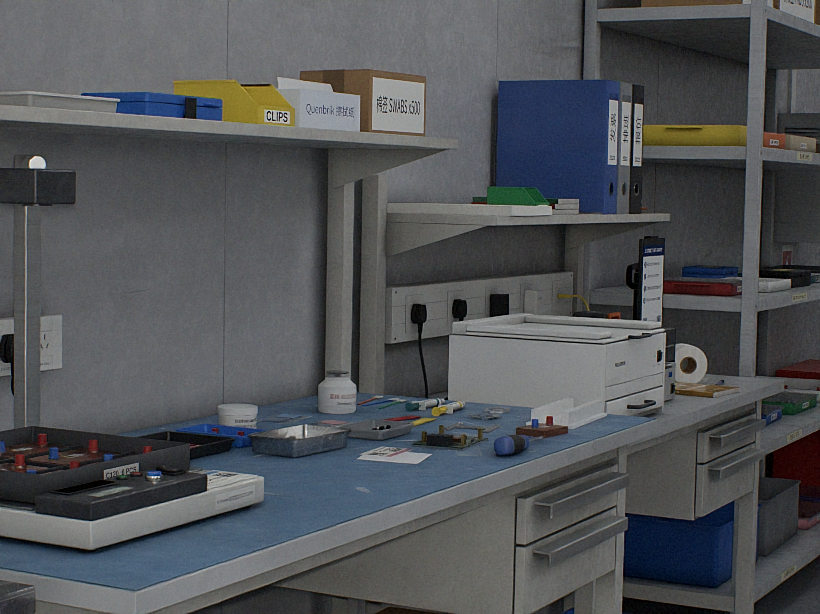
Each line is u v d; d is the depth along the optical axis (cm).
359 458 260.1
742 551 428.4
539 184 401.0
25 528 192.9
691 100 537.8
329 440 266.2
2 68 253.5
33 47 259.4
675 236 530.7
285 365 329.5
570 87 395.8
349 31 344.6
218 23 303.2
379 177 347.8
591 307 458.5
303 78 312.2
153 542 196.5
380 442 277.2
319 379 341.3
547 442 280.7
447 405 314.4
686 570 455.9
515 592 275.3
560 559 278.8
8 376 258.4
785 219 620.4
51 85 263.7
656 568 460.1
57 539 190.7
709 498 393.2
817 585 521.7
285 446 259.5
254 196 316.6
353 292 351.7
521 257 426.5
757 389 406.3
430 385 385.3
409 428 287.2
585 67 453.3
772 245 613.2
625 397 336.2
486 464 257.1
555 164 398.7
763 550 493.1
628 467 396.8
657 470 393.4
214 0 301.7
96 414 278.1
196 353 302.6
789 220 619.7
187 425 292.2
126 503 193.8
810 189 615.2
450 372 341.5
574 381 328.5
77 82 269.3
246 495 216.0
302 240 332.7
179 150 294.7
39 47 260.7
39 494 192.1
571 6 446.9
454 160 390.1
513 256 422.1
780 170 609.9
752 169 432.8
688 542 455.2
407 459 260.0
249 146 314.2
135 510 195.5
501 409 320.4
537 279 422.5
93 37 272.2
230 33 306.7
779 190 620.8
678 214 532.2
